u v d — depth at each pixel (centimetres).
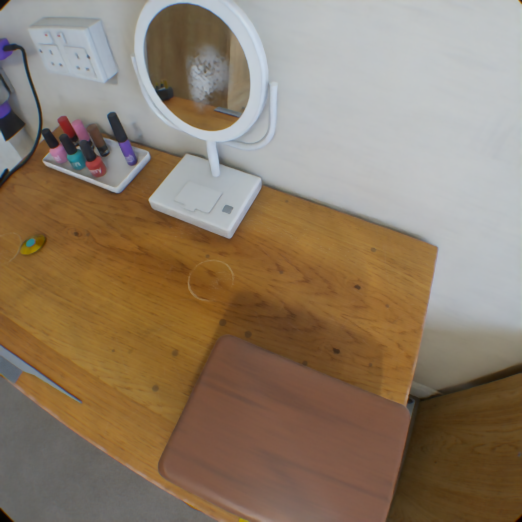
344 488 24.2
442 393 104.1
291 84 38.2
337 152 43.8
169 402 36.3
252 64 32.4
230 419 27.0
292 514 23.2
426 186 41.7
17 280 44.4
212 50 32.9
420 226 48.1
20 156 80.0
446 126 33.8
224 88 35.9
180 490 31.6
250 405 27.6
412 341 39.9
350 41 31.1
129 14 38.4
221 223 46.3
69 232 48.8
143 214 50.5
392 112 35.5
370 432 26.3
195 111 40.0
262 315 41.8
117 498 97.5
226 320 41.5
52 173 55.7
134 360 38.8
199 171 51.7
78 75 47.0
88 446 105.7
